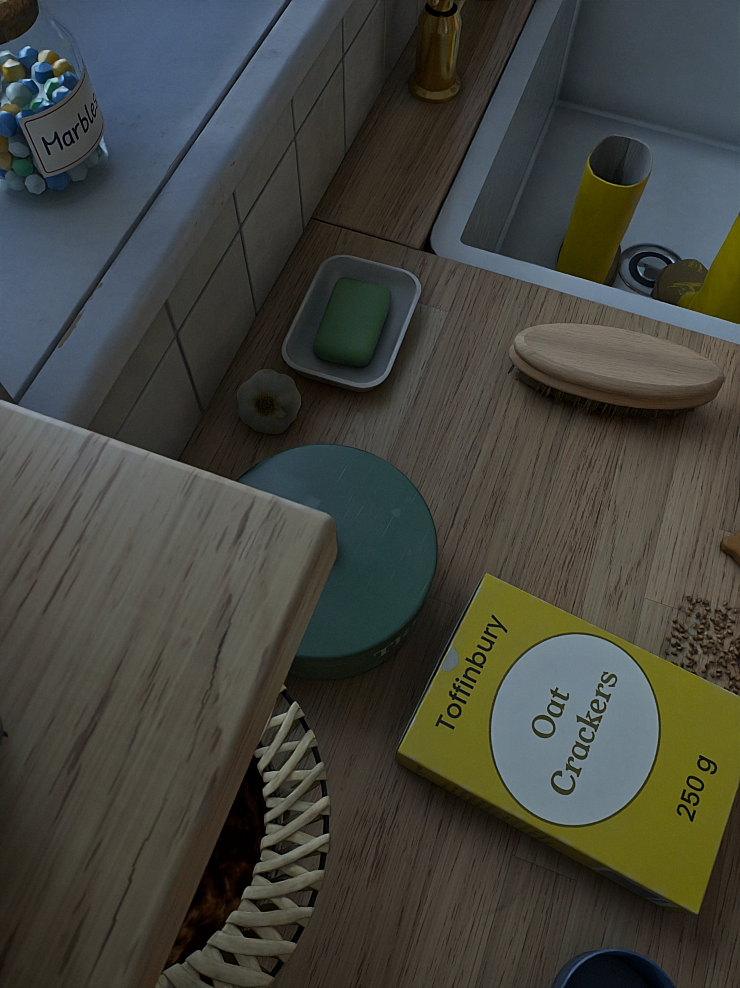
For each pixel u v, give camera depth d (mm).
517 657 500
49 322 421
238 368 649
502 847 493
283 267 696
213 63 514
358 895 480
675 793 465
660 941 470
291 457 536
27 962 146
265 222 618
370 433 623
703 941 470
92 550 182
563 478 607
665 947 469
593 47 1074
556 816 459
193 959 310
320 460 535
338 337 630
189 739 164
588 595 566
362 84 731
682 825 457
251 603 177
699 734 480
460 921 474
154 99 498
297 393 601
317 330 660
